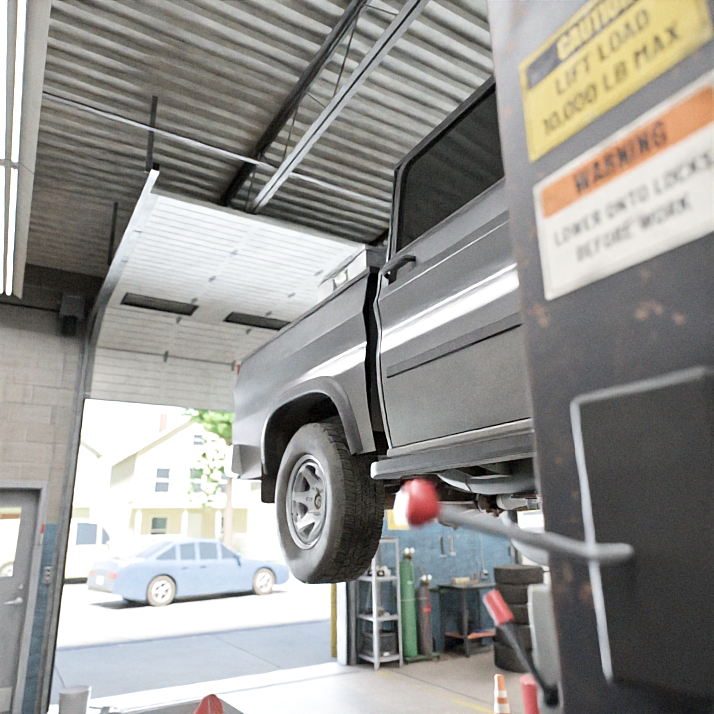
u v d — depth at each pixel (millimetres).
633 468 545
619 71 672
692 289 565
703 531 484
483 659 7343
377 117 4294
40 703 5461
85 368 6373
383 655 7026
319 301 3114
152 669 7136
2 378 6011
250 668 7094
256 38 3546
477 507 3140
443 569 8259
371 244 6126
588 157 694
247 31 3513
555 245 721
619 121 664
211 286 5711
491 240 1896
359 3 3285
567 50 746
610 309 642
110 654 8058
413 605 7428
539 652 729
